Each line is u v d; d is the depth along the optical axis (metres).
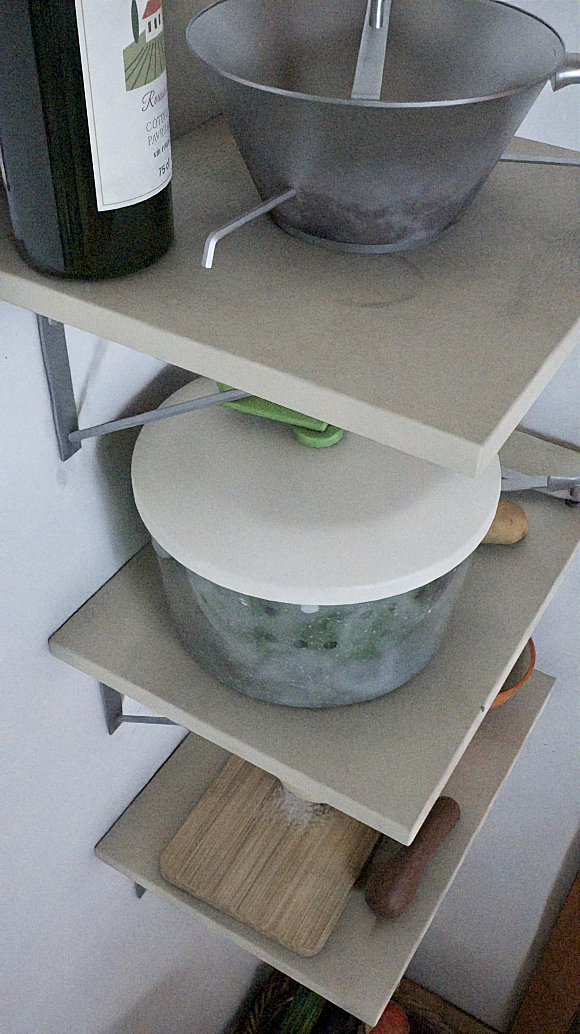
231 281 0.497
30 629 0.685
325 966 0.821
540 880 1.304
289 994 1.592
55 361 0.597
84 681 0.774
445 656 0.701
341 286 0.495
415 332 0.466
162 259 0.511
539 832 1.245
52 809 0.805
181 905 0.864
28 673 0.702
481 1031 1.628
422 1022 1.569
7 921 0.807
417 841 0.873
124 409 0.686
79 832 0.861
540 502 0.820
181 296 0.485
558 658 1.052
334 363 0.446
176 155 0.604
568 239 0.536
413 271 0.507
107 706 0.813
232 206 0.556
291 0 0.555
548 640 1.045
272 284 0.495
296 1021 1.496
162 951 1.158
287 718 0.660
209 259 0.460
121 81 0.434
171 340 0.464
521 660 0.996
